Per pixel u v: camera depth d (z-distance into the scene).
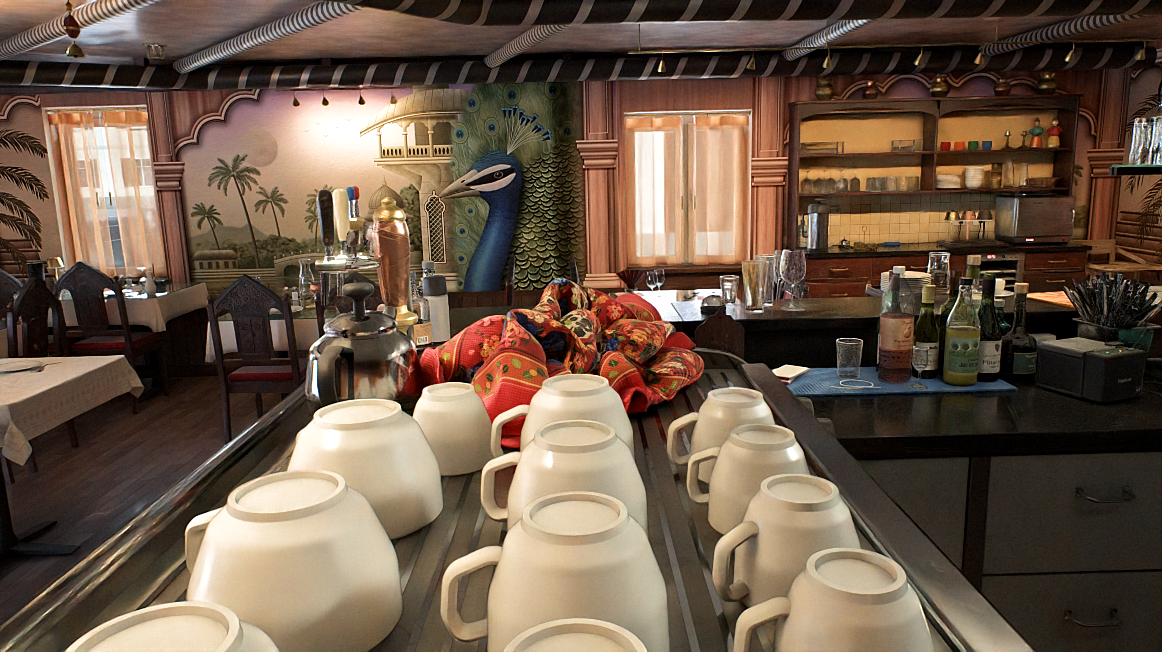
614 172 6.090
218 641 0.266
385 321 0.671
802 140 6.025
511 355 0.656
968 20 4.738
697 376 0.786
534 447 0.455
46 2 3.609
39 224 6.117
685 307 2.692
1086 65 5.750
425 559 0.454
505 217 6.144
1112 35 5.512
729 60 5.660
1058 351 2.164
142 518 0.460
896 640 0.298
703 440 0.550
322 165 6.057
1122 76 5.998
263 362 4.373
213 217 6.121
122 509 3.857
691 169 6.218
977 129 6.024
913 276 4.686
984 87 6.002
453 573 0.357
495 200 6.119
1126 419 1.954
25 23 4.088
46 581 3.189
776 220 6.170
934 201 6.119
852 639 0.298
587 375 0.587
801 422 0.653
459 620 0.365
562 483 0.435
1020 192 6.113
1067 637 2.014
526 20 3.333
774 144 6.064
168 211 6.109
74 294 5.215
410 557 0.455
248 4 3.764
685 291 5.154
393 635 0.381
